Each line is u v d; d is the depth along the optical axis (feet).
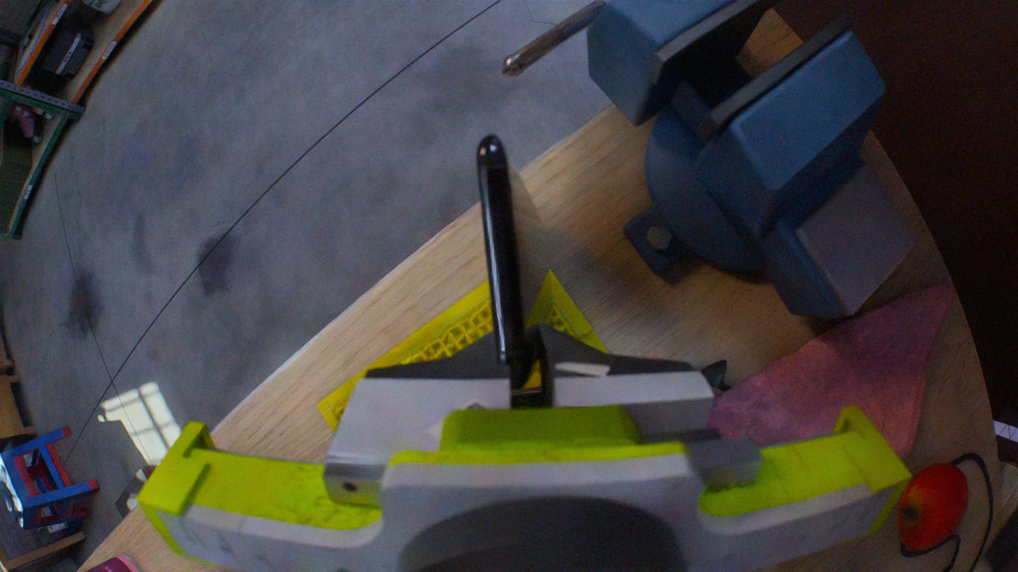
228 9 4.305
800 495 0.271
